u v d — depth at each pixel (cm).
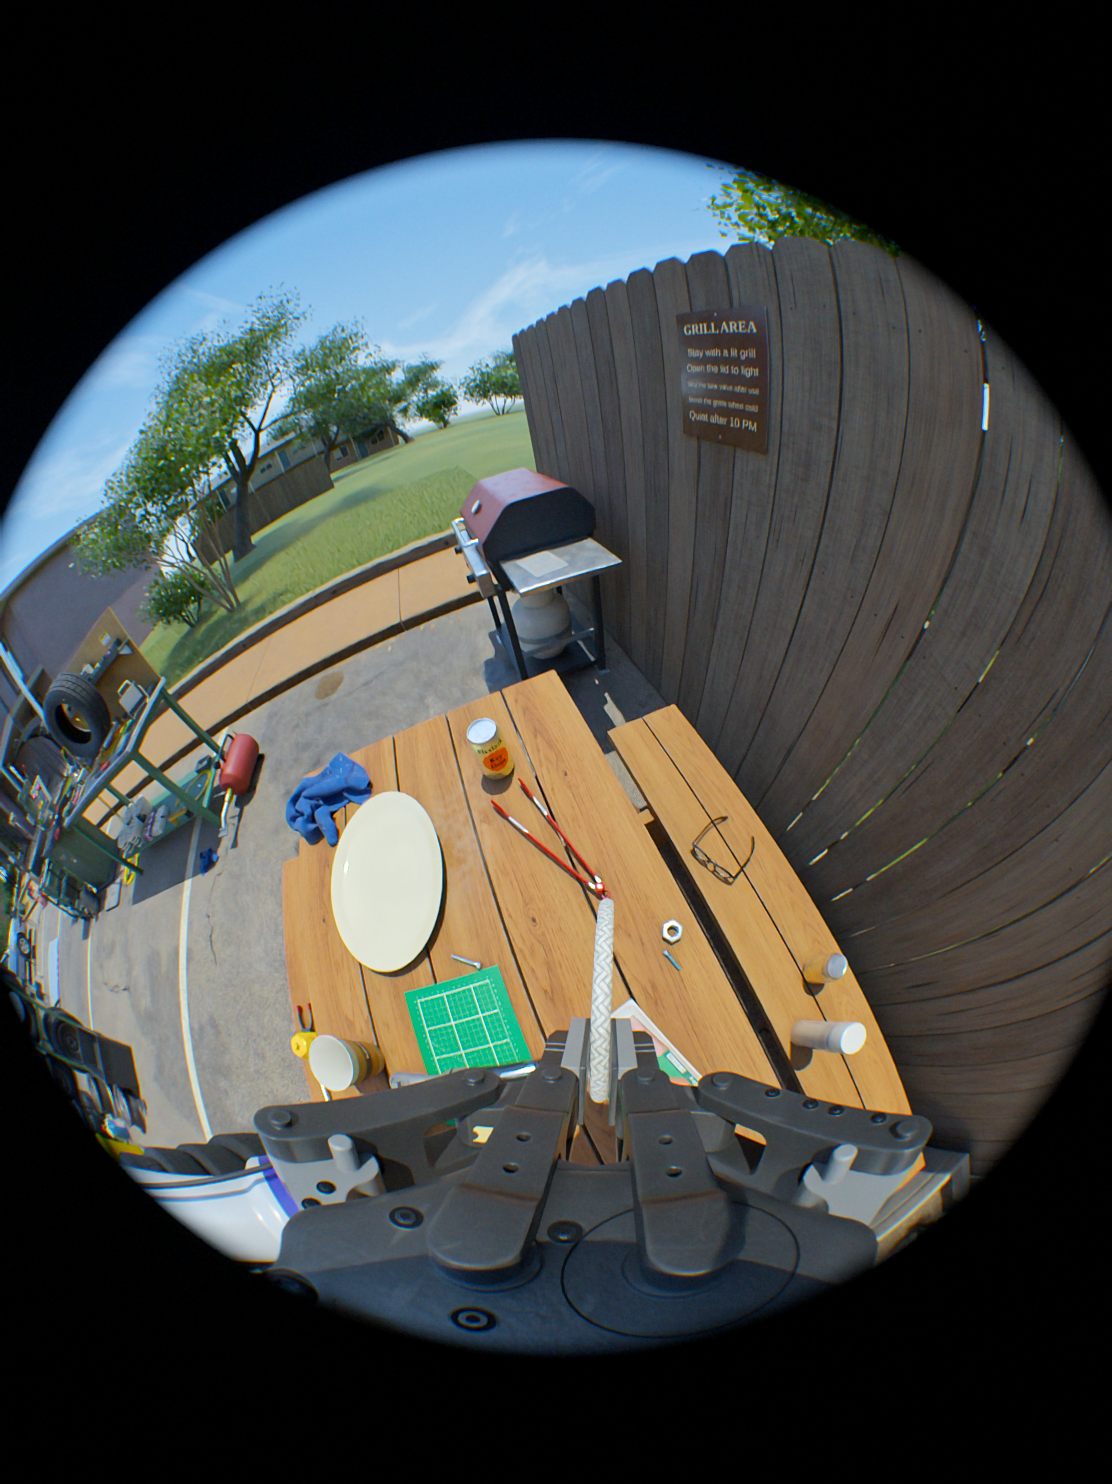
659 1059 37.8
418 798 72.9
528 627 171.6
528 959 52.0
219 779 164.4
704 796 98.3
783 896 77.9
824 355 27.9
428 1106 5.0
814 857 98.5
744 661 104.2
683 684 149.5
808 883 104.5
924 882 54.5
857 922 81.3
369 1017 47.4
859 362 23.0
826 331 22.9
